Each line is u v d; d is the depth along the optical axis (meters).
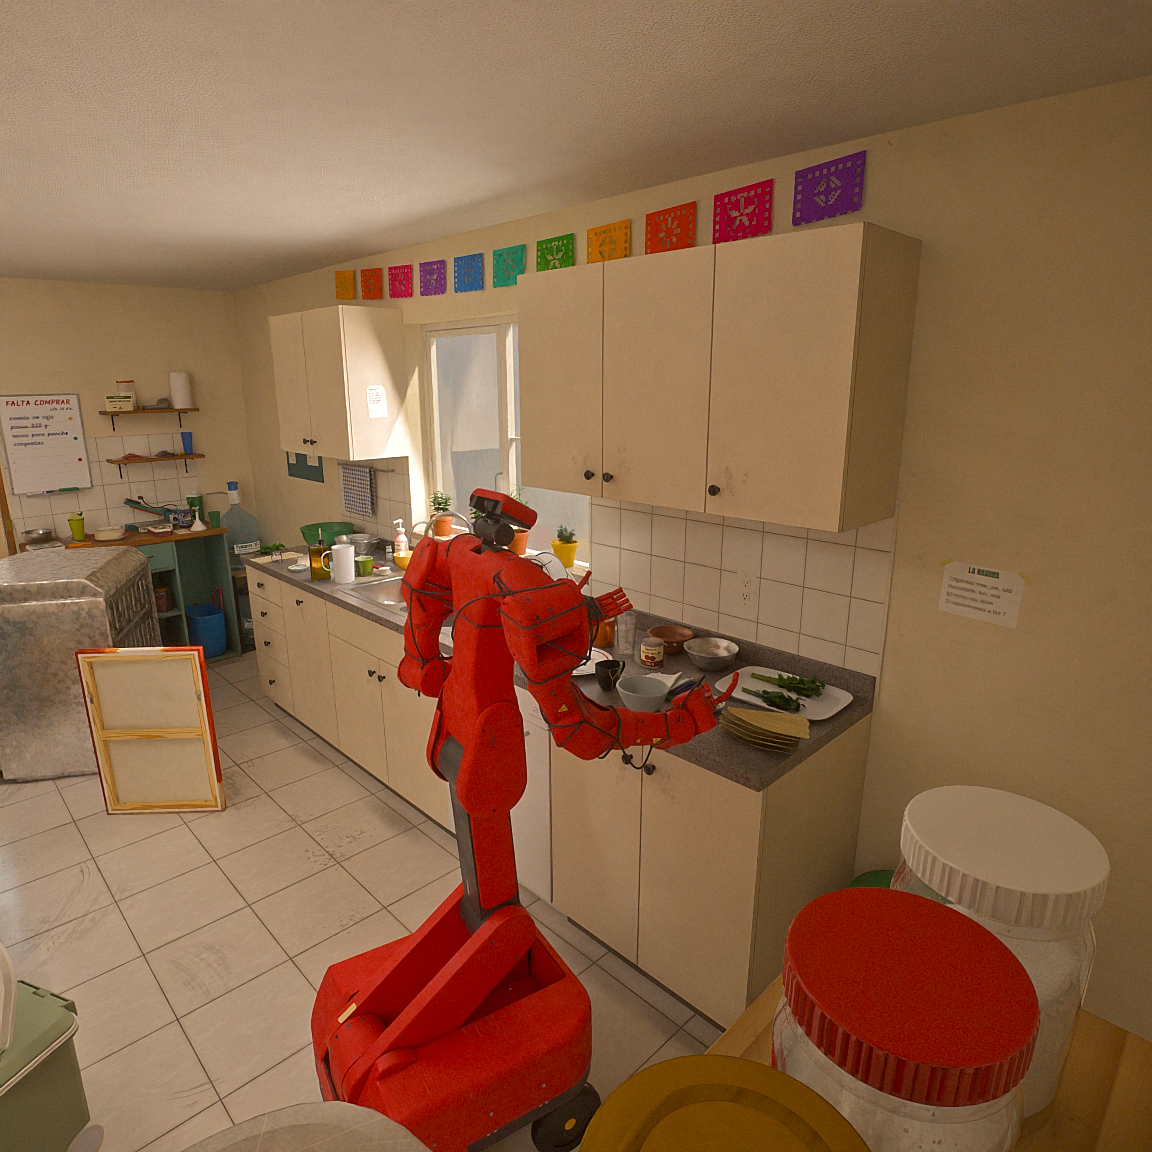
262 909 2.566
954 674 1.937
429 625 1.697
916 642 1.996
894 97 1.577
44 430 4.279
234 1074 1.936
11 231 2.837
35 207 2.467
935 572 1.925
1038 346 1.661
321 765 3.546
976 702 1.908
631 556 2.697
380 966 1.829
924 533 1.927
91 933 2.440
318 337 3.443
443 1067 1.552
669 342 2.006
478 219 2.802
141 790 3.136
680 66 1.428
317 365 3.500
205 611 5.090
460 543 1.601
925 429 1.876
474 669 1.520
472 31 1.277
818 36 1.295
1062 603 1.722
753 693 2.141
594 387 2.237
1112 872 1.743
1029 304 1.658
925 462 1.892
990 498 1.795
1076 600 1.700
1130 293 1.520
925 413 1.869
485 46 1.336
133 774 3.114
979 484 1.807
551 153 1.986
